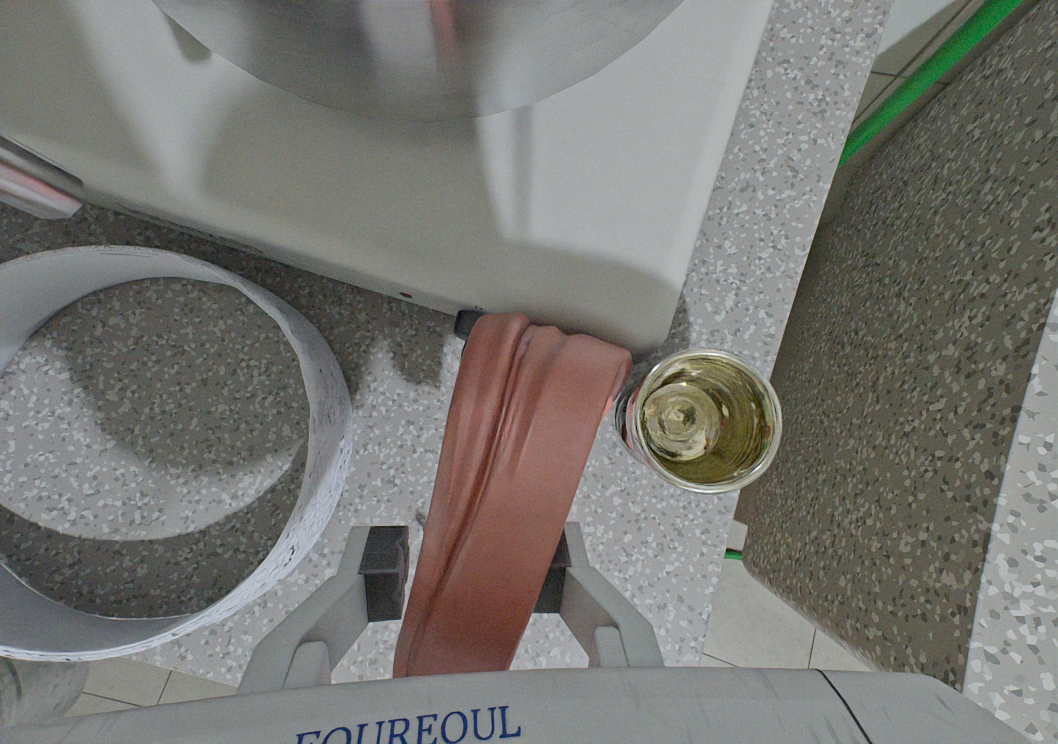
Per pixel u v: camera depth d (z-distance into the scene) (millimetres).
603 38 186
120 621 279
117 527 292
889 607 409
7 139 113
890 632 402
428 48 167
